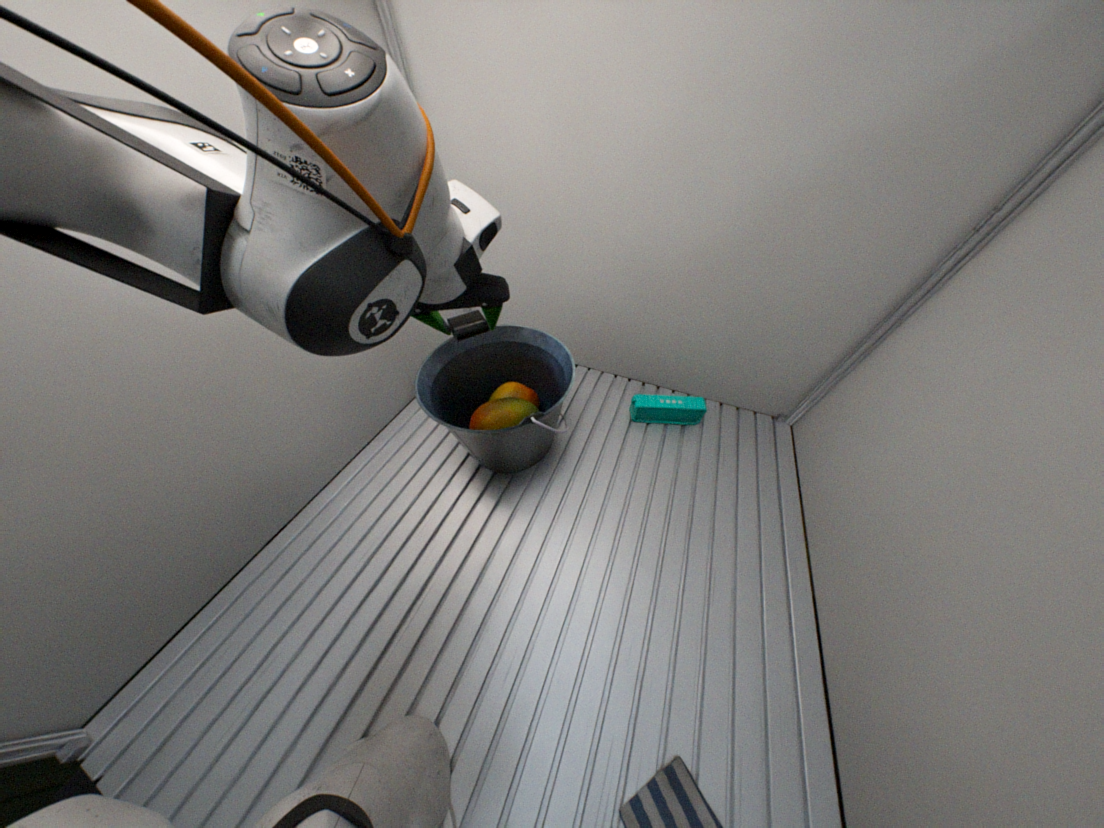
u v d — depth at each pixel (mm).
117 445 378
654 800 371
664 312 695
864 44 353
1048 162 352
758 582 540
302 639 487
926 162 396
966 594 316
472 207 288
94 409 354
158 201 155
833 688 428
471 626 494
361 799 263
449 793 378
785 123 420
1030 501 291
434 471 690
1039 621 261
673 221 558
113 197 154
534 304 831
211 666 466
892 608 384
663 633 484
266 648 480
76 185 145
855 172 427
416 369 827
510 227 695
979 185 392
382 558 567
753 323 633
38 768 457
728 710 425
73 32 280
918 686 331
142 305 364
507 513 621
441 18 484
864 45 353
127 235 166
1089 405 273
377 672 458
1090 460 262
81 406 345
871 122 390
